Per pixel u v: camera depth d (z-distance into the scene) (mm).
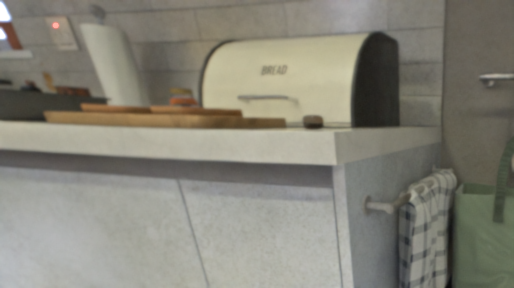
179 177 618
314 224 524
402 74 941
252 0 973
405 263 714
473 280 900
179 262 640
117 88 1045
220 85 750
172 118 516
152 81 1163
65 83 1265
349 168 490
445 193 819
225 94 748
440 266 867
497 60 874
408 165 738
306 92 694
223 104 753
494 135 946
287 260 567
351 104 667
